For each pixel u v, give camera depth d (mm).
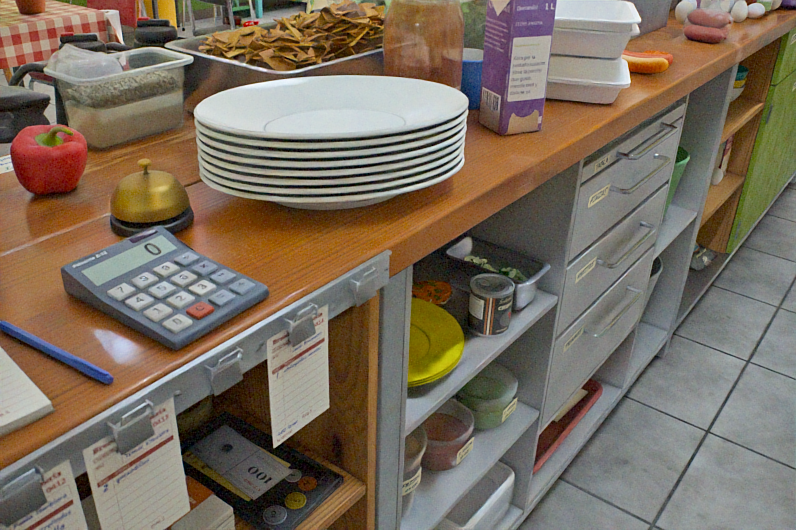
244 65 961
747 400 2031
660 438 1888
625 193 1280
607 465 1798
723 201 2278
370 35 1080
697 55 1553
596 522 1639
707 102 1814
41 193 815
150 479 571
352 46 1080
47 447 481
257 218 786
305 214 798
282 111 851
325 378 723
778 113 2484
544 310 1229
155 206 729
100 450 519
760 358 2209
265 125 815
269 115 837
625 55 1389
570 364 1440
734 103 2302
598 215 1289
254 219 784
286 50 983
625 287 1584
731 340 2292
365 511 950
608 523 1637
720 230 2569
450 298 1246
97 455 518
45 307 622
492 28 1011
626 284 1583
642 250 1600
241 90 849
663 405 2005
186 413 995
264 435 982
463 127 838
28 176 791
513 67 998
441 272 1323
